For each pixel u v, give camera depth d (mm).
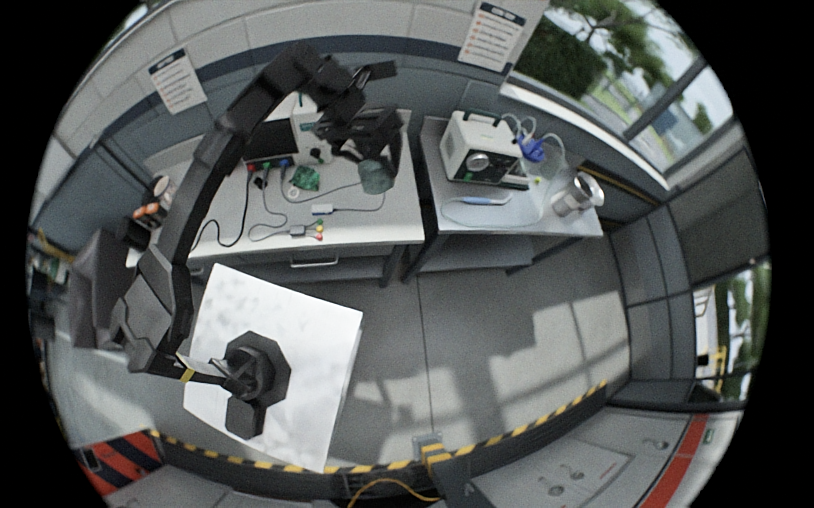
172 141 497
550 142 808
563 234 769
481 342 1465
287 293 554
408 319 1439
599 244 1957
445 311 1487
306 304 554
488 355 1447
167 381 1000
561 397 1426
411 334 1416
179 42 176
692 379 673
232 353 416
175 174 582
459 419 1299
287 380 487
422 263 1064
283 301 547
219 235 558
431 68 512
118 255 718
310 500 949
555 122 682
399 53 457
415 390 1322
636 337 1591
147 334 119
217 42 254
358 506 934
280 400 468
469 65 493
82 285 475
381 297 1451
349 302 1413
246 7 194
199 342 469
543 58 2802
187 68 272
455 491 649
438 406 1310
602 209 1456
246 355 422
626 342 1692
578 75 2913
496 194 741
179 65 244
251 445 418
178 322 139
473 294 1548
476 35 379
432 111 693
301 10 267
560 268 1746
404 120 702
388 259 933
